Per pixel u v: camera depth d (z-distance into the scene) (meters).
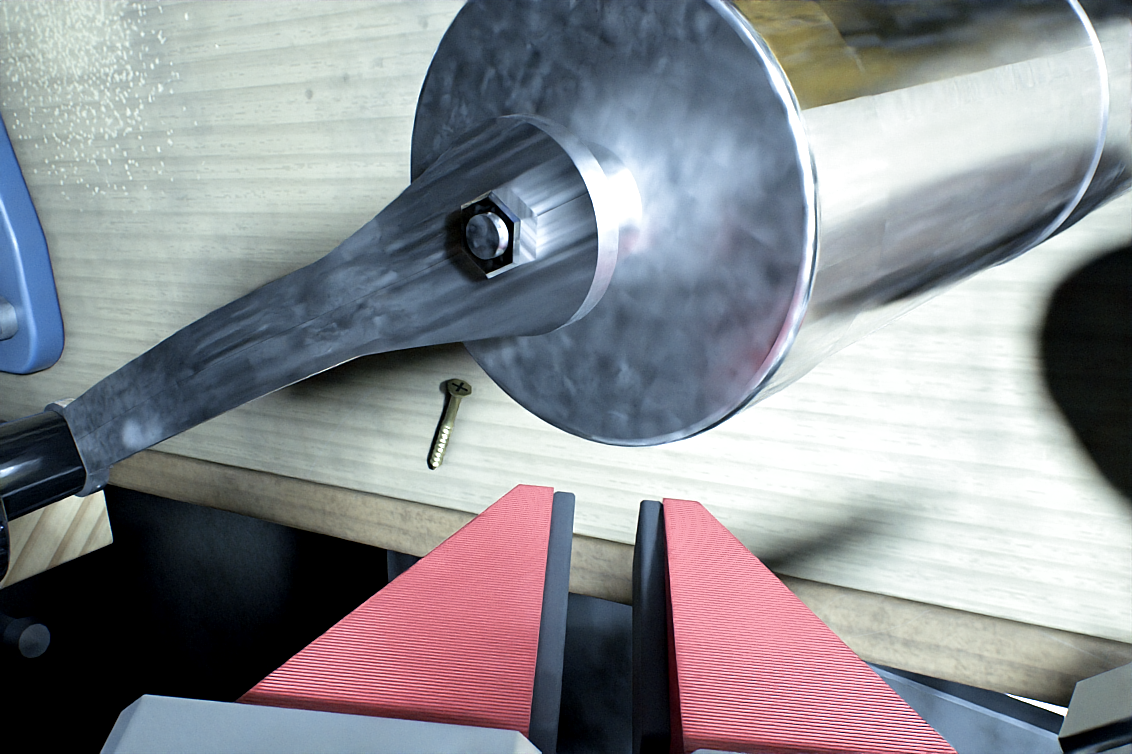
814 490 0.327
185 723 0.075
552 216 0.114
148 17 0.443
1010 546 0.298
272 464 0.467
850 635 0.332
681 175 0.119
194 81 0.437
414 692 0.083
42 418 0.203
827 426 0.320
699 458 0.347
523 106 0.128
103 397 0.173
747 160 0.114
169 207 0.464
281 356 0.137
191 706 0.076
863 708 0.086
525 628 0.092
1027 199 0.160
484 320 0.123
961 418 0.297
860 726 0.084
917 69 0.132
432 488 0.417
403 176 0.387
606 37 0.120
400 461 0.423
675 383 0.126
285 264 0.433
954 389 0.296
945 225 0.139
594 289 0.115
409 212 0.125
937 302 0.293
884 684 0.089
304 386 0.444
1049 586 0.295
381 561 1.851
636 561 0.113
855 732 0.083
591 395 0.133
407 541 0.432
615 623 0.557
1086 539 0.287
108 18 0.457
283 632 2.053
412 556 0.629
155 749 0.073
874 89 0.124
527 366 0.137
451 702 0.083
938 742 0.083
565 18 0.122
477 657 0.088
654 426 0.129
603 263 0.114
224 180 0.441
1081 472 0.283
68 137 0.492
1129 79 0.183
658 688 0.093
